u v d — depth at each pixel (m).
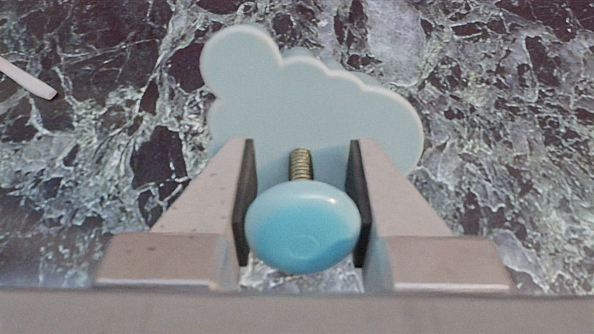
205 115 0.295
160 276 0.058
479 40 0.330
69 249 0.250
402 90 0.306
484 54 0.323
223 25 0.336
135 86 0.307
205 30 0.333
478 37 0.331
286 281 0.242
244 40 0.083
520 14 0.343
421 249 0.062
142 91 0.305
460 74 0.313
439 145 0.284
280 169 0.102
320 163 0.101
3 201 0.264
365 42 0.328
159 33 0.332
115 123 0.292
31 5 0.346
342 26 0.336
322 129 0.095
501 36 0.332
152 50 0.323
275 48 0.084
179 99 0.302
